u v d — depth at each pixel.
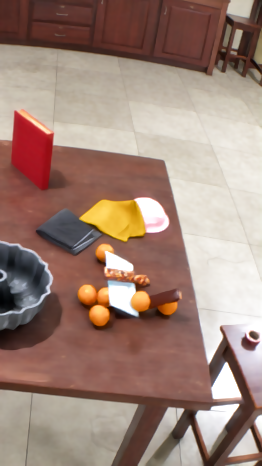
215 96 4.325
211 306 2.537
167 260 1.506
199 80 4.559
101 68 4.499
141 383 1.221
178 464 1.980
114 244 1.538
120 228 1.577
